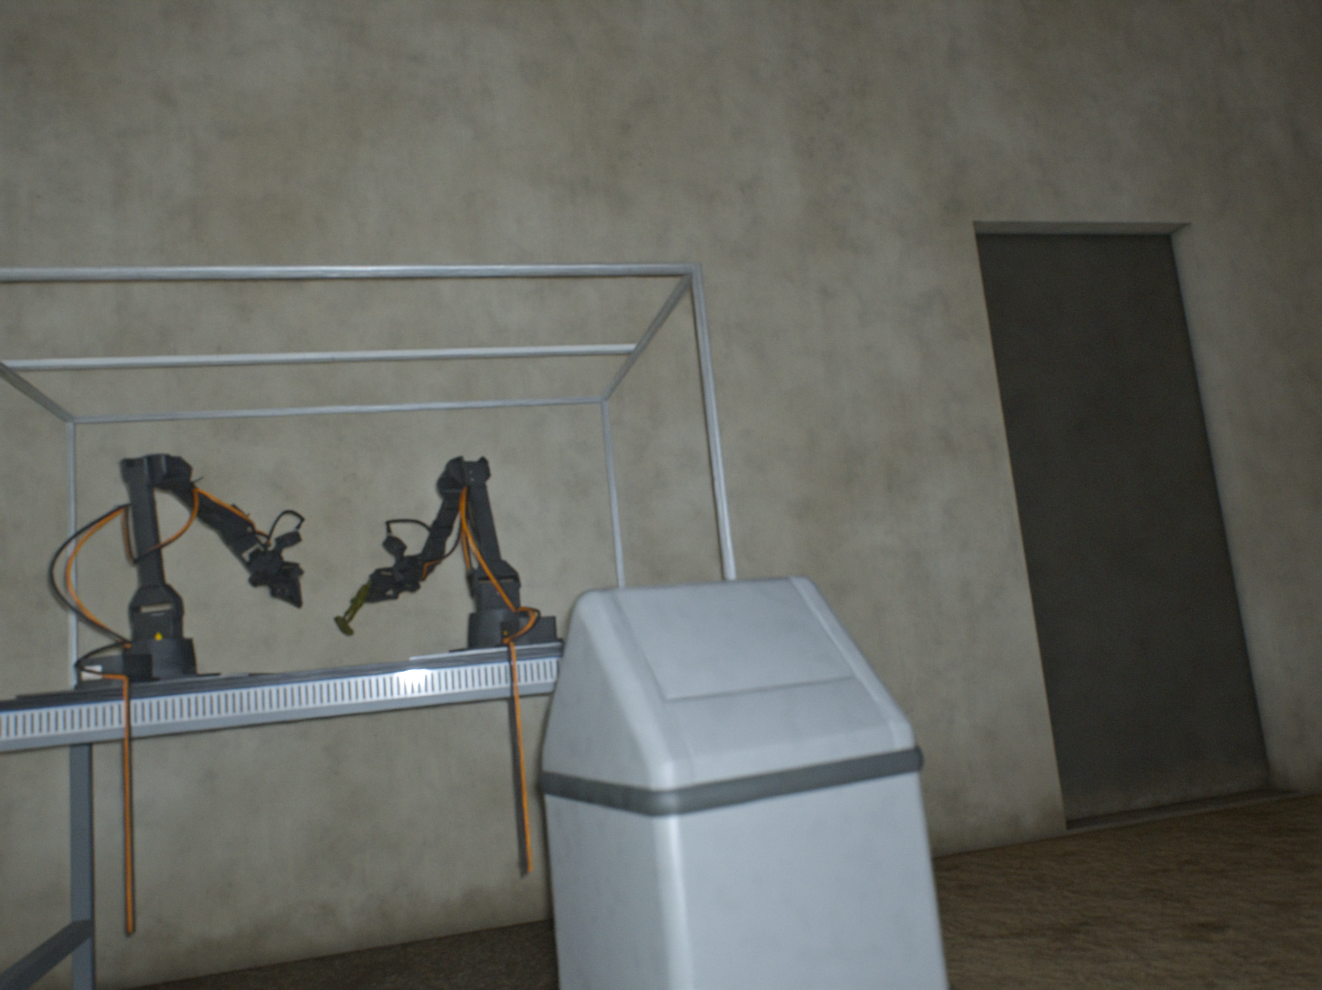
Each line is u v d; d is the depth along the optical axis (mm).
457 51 3560
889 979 1137
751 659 1227
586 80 3658
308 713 1922
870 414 3698
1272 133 4386
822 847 1130
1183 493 4104
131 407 3107
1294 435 4136
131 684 1837
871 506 3636
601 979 1202
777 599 1331
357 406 3141
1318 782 3880
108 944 2851
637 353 2828
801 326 3693
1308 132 4436
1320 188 4397
